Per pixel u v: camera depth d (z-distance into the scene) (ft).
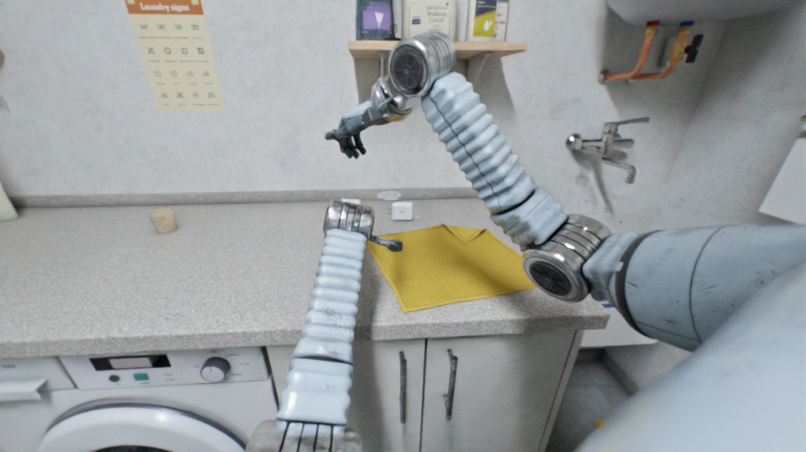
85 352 1.688
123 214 3.335
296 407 0.894
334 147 3.529
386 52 2.627
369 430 2.264
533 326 1.819
